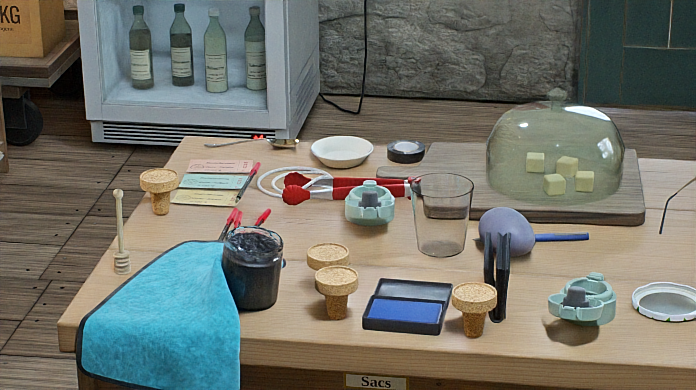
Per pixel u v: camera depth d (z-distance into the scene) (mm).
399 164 2285
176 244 2048
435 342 1805
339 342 1809
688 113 5055
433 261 1996
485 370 1792
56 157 4772
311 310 1878
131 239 2064
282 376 1872
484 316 1805
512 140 4859
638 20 4997
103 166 4701
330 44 5183
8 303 3910
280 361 1829
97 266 1991
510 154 2261
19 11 4809
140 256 2016
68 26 5148
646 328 1830
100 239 4242
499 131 4925
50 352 3683
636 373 1764
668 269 1969
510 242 1882
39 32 4828
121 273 1967
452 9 5069
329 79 5229
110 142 4787
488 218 1989
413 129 4952
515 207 2094
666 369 1756
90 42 4629
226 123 4664
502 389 1833
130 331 1840
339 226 2094
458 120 5023
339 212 2135
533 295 1908
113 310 1877
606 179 2176
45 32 4860
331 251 1904
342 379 1861
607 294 1835
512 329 1831
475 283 1820
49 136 4928
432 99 5260
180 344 1828
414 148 2319
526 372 1785
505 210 1989
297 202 2152
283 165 2286
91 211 4407
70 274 4052
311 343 1813
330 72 5219
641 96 5083
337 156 2301
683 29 4986
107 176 4633
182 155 2325
